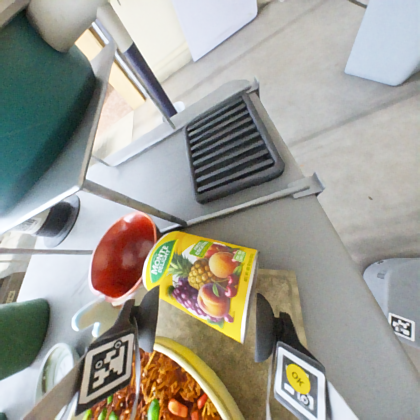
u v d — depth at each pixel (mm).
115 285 166
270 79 1242
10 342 234
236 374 136
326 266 138
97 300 137
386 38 733
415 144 703
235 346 144
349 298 125
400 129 747
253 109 215
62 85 105
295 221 162
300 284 142
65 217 367
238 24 1661
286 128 1023
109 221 306
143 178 306
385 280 500
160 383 112
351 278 128
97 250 182
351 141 823
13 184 105
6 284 1448
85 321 126
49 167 115
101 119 2665
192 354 116
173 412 98
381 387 104
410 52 702
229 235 188
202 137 244
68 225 365
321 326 126
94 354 58
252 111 214
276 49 1335
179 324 173
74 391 54
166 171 283
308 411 55
